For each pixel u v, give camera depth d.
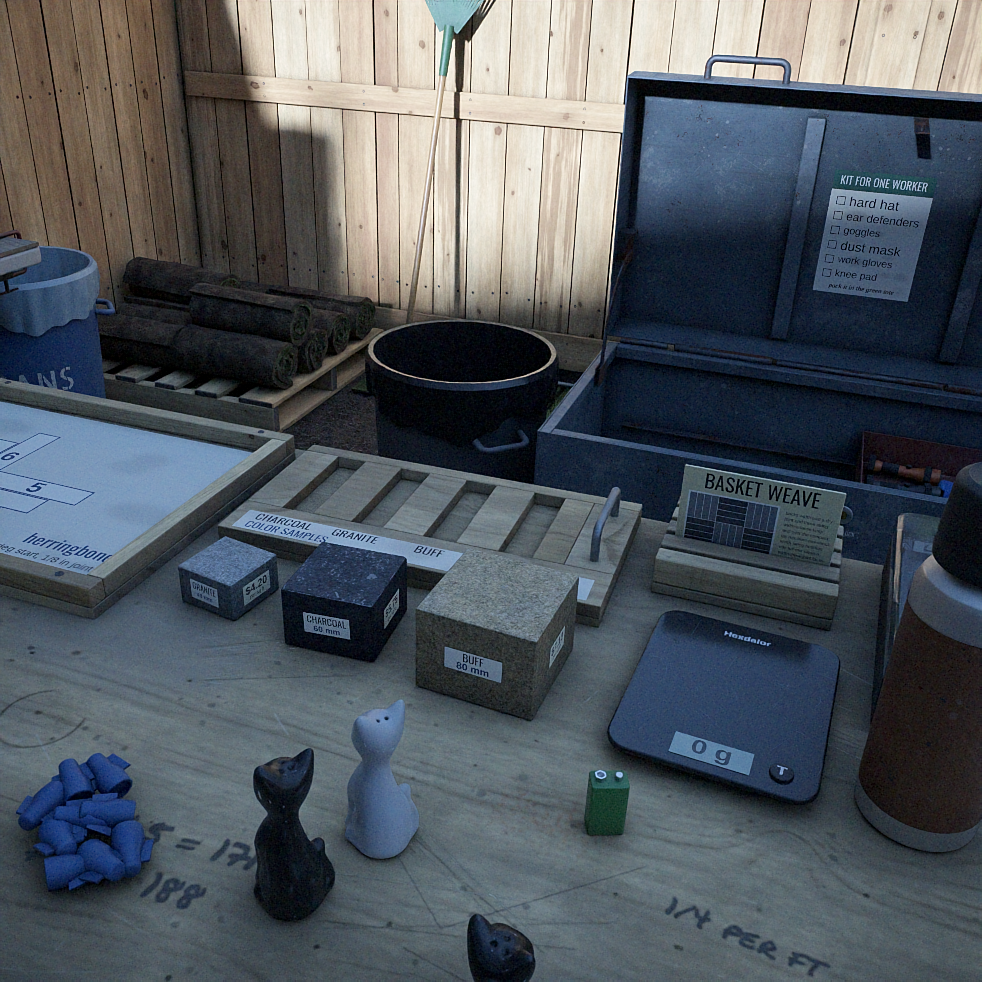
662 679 0.809
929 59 2.962
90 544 0.973
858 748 0.770
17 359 2.772
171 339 3.356
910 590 0.641
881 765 0.676
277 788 0.571
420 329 2.511
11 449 1.154
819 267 2.368
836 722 0.796
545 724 0.781
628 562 1.004
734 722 0.765
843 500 0.905
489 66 3.412
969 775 0.641
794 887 0.649
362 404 3.572
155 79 3.685
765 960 0.599
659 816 0.699
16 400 1.275
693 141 2.325
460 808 0.699
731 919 0.624
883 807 0.681
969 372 2.332
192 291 3.369
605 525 1.022
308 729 0.766
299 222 3.926
